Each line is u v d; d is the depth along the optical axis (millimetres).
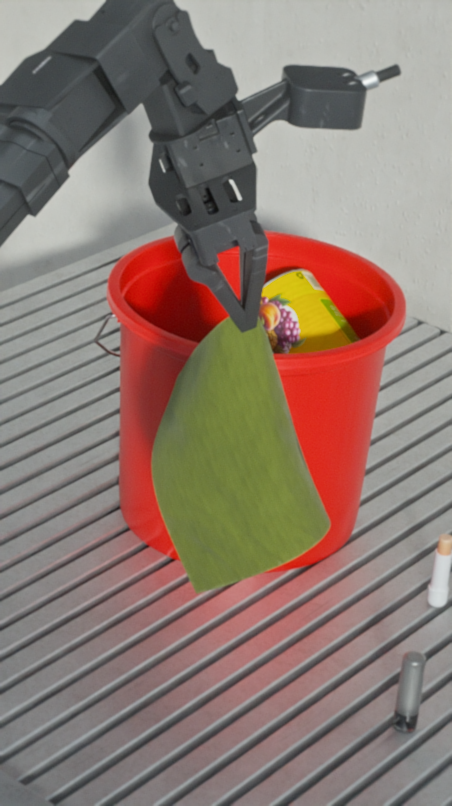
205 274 1211
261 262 1215
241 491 1292
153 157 1250
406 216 2209
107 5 1149
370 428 1735
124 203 2497
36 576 1701
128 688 1566
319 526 1305
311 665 1625
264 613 1671
